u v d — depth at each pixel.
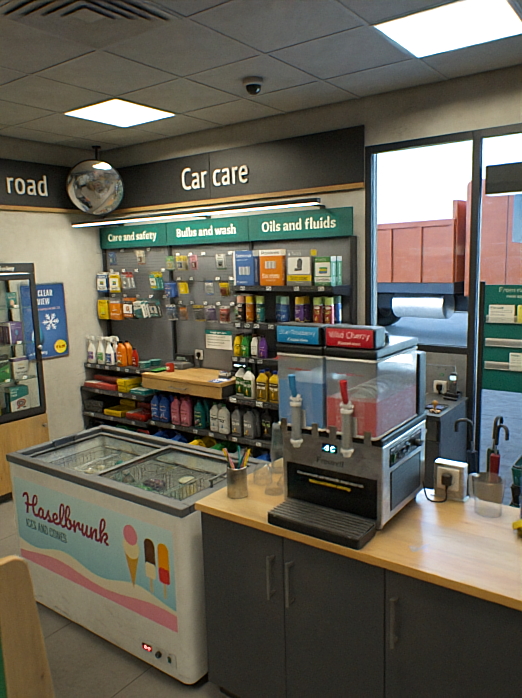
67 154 5.270
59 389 5.369
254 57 3.086
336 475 2.056
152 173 5.155
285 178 4.351
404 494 2.111
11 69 3.167
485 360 3.617
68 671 2.655
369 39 2.887
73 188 5.021
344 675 2.006
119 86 3.535
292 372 4.545
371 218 4.010
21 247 4.967
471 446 3.486
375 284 4.248
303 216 4.237
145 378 4.915
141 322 5.494
